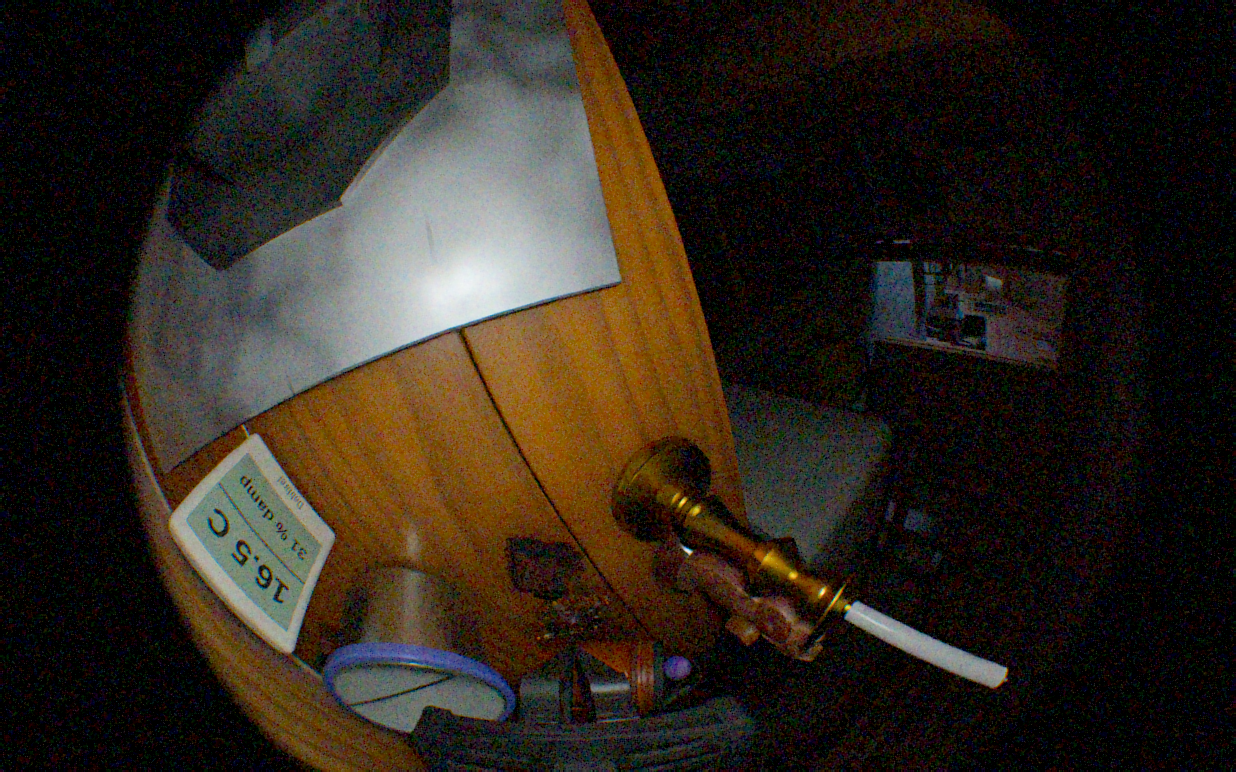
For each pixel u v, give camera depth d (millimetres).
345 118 74
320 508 117
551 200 151
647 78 1015
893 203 1592
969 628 527
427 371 149
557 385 189
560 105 139
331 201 85
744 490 610
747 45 773
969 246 1344
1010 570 546
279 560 66
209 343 56
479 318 144
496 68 113
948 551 898
